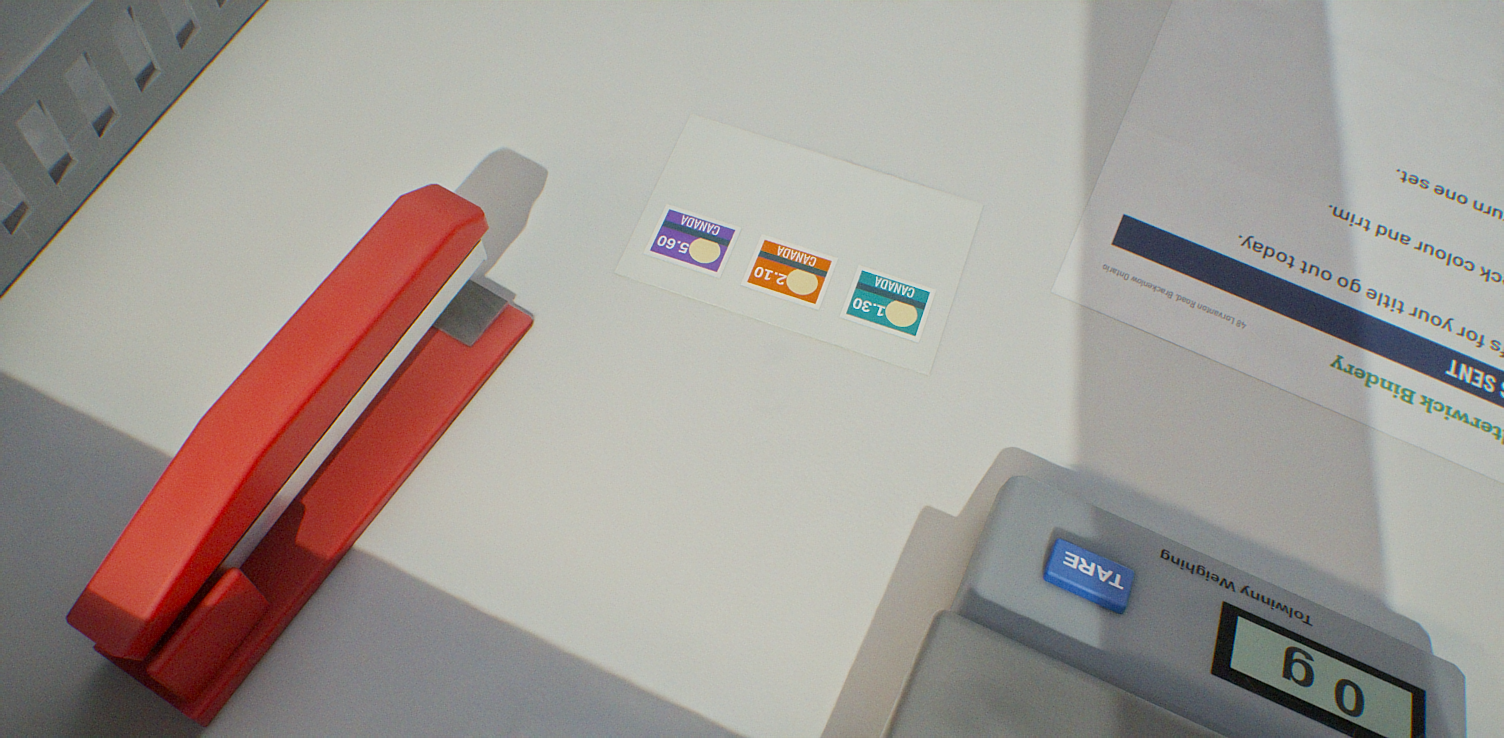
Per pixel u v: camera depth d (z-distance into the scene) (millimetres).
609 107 473
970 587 359
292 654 370
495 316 419
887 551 398
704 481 405
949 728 323
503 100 471
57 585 375
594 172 458
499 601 382
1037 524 380
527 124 466
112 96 426
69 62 399
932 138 476
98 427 399
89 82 458
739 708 372
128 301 421
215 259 431
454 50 481
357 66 474
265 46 476
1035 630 351
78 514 385
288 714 362
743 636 382
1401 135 494
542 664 374
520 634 378
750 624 384
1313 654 364
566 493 400
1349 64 510
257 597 354
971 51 498
